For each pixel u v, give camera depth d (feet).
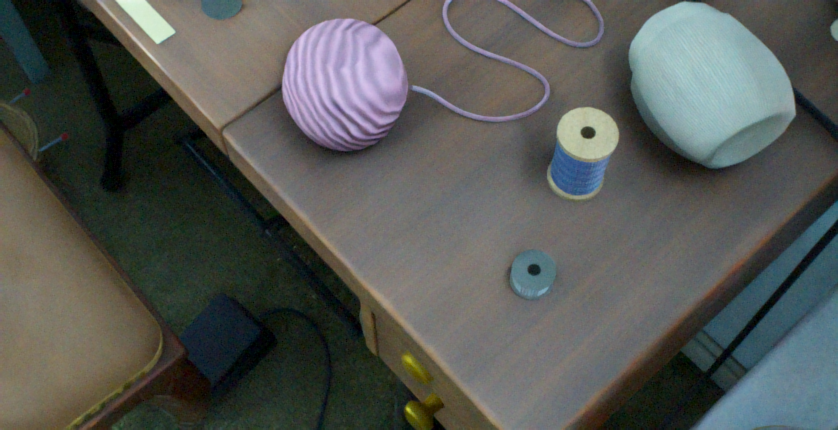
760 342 3.531
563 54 1.625
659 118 1.457
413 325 1.391
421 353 1.401
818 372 1.905
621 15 1.666
